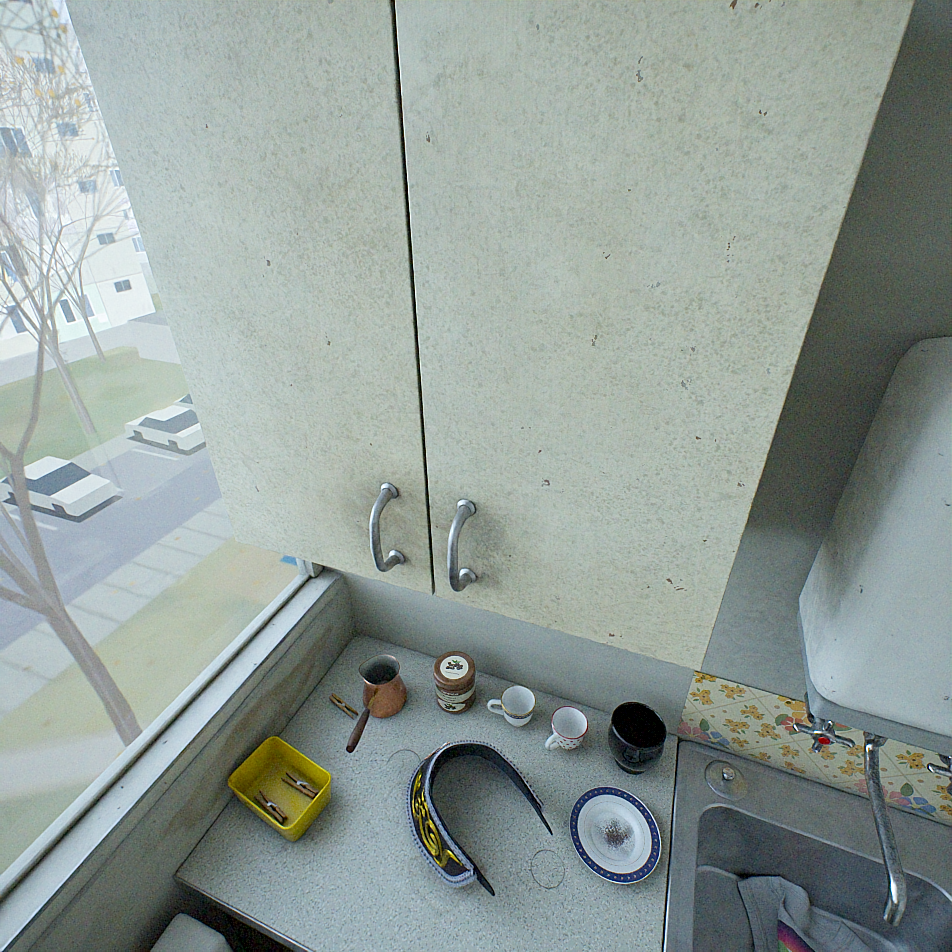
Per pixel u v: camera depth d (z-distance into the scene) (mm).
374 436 578
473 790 940
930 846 868
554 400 480
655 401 447
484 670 1145
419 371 523
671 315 410
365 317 509
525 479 533
